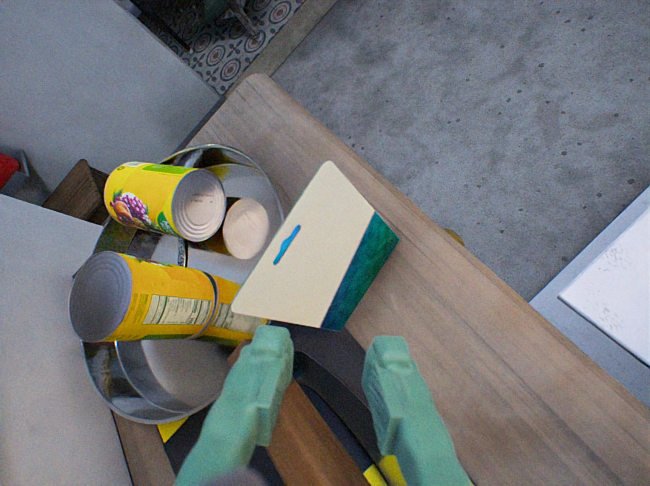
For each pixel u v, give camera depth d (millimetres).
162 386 376
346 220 225
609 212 988
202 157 423
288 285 211
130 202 362
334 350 303
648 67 1046
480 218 1138
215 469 107
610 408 216
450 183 1215
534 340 243
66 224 596
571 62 1148
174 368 375
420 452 120
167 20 1944
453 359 261
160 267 329
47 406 361
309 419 187
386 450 137
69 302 311
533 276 1026
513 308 253
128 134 1574
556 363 234
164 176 353
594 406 219
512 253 1068
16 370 365
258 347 150
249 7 2037
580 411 221
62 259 529
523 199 1097
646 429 206
